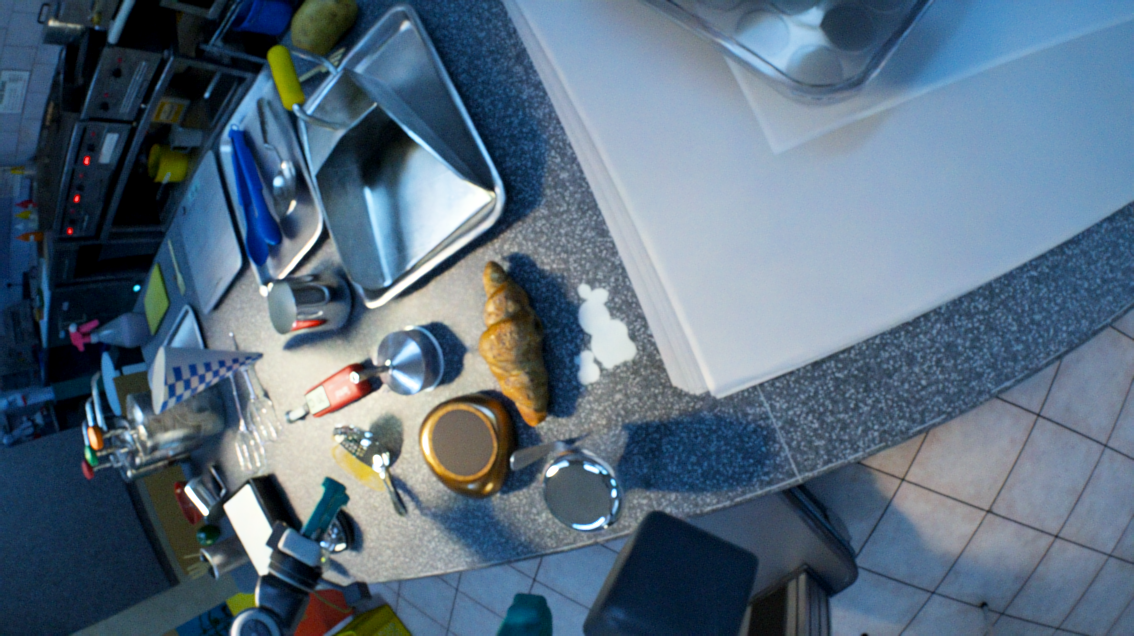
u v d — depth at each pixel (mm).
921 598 1018
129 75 1294
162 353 527
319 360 625
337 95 444
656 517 79
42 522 1041
